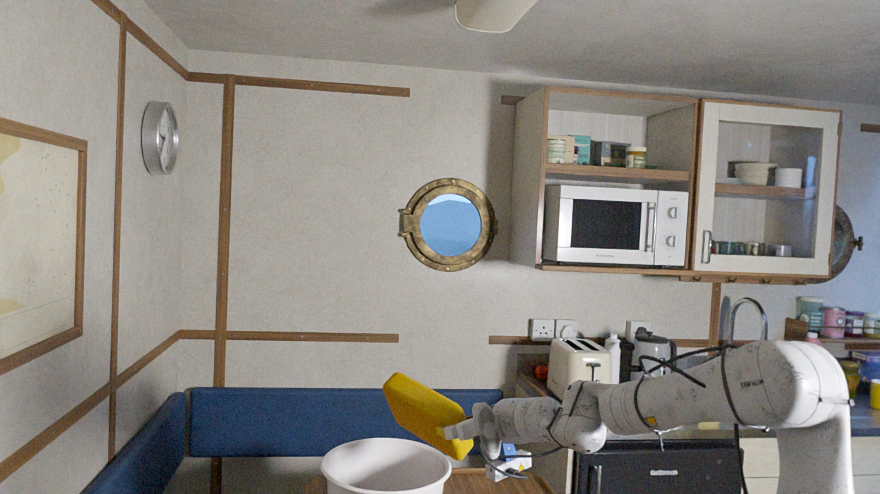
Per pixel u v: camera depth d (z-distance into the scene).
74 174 1.248
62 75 1.204
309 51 2.114
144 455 1.679
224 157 2.183
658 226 2.013
